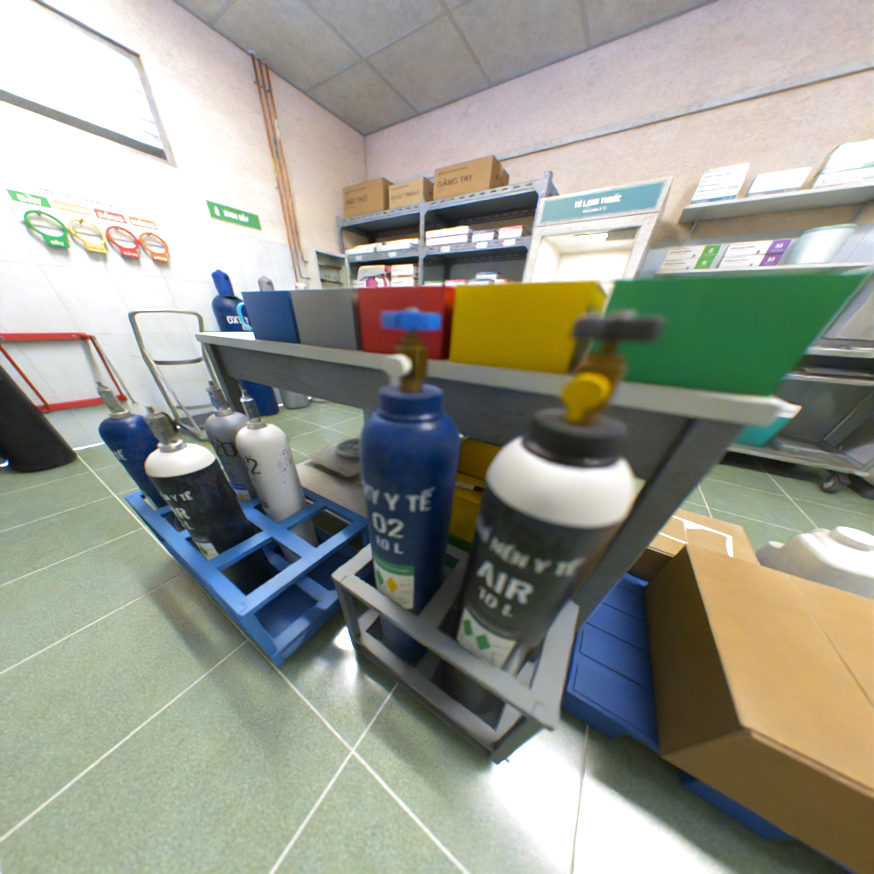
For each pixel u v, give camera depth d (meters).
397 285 2.450
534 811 0.499
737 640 0.471
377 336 0.484
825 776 0.340
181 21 1.465
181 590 0.869
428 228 2.503
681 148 1.585
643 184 1.325
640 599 0.779
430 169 2.283
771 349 0.252
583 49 1.591
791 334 0.242
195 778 0.520
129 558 0.974
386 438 0.317
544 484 0.234
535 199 1.899
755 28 1.317
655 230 1.610
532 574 0.282
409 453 0.316
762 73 1.358
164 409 1.991
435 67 1.742
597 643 0.664
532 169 1.957
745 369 0.266
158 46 1.436
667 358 0.293
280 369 0.718
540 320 0.340
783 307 0.237
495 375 0.388
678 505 0.350
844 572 0.655
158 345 1.844
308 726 0.592
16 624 0.760
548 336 0.343
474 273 2.474
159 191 1.612
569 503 0.228
